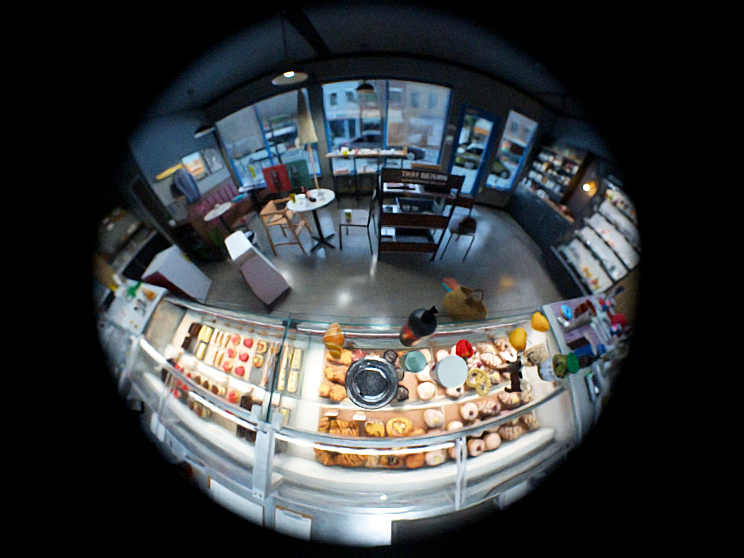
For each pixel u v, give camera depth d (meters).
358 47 0.882
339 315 1.500
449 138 2.101
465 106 1.573
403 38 0.653
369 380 0.432
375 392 0.407
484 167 2.421
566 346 0.382
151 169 0.824
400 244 1.746
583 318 0.321
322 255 2.060
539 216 2.033
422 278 1.768
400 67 1.233
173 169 1.194
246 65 0.706
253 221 2.879
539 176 1.883
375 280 1.769
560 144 1.185
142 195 0.992
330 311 1.529
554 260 1.606
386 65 1.225
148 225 1.450
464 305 1.208
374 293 1.658
